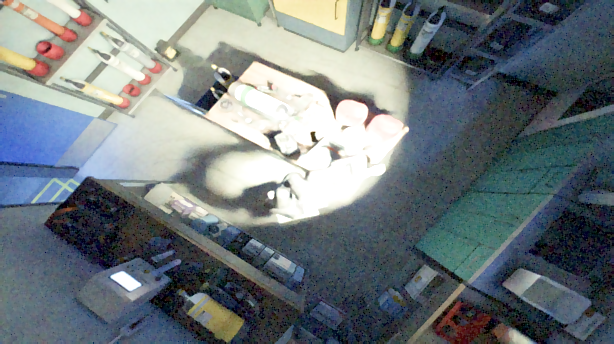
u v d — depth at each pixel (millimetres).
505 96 2111
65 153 2397
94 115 2551
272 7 2237
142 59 2323
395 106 2240
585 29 1438
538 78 1927
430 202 2094
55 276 1291
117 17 2081
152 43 2478
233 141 2433
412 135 2185
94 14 1817
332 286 2127
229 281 1381
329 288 2129
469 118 2132
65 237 1573
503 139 2071
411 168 2152
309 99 1420
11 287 1127
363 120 1279
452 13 1756
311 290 2149
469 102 2149
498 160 1911
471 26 1773
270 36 2517
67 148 2379
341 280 2122
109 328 1168
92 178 1611
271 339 1309
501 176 1701
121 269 1299
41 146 2175
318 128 1415
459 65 2064
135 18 2194
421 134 2175
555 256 1309
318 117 1398
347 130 1281
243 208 2332
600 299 1073
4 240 1349
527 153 1654
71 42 1816
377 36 2129
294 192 815
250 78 1519
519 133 2055
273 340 1307
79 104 2354
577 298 1044
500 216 1391
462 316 1188
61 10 1780
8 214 1545
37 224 1585
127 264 1357
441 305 1242
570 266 1208
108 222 1504
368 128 1284
